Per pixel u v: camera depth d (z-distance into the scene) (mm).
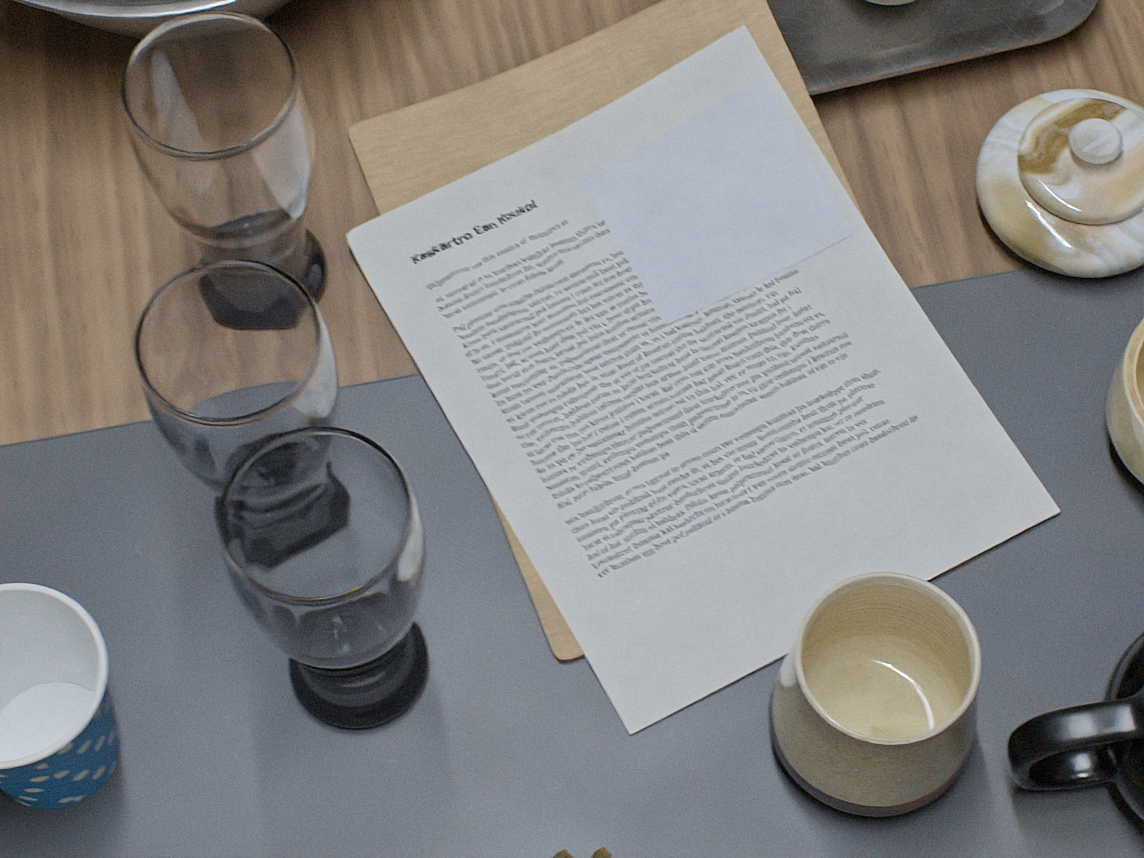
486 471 1087
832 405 1099
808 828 1015
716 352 1113
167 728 1039
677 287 1128
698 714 1038
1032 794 1020
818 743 964
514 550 1070
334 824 1019
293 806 1023
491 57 1196
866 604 999
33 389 1116
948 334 1120
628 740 1034
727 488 1082
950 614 967
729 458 1088
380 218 1138
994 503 1076
